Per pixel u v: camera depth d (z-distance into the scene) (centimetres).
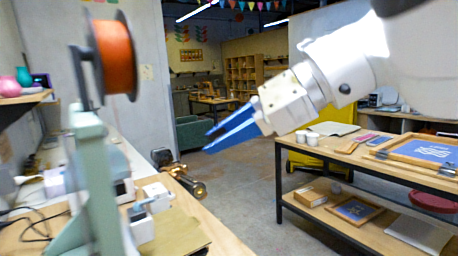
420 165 131.3
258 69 691.3
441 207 192.6
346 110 275.6
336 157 161.3
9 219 102.5
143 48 325.9
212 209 257.9
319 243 198.5
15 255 81.1
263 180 316.2
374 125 334.1
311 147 179.1
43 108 275.3
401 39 18.9
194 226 72.8
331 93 28.7
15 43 216.4
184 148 410.1
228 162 385.4
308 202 203.1
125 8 306.4
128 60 46.6
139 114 336.2
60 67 278.3
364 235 168.0
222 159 400.0
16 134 148.5
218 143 33.1
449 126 303.7
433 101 20.5
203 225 89.2
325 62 27.1
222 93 832.8
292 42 483.3
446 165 123.3
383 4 18.0
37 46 264.5
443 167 122.5
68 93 286.2
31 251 82.2
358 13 368.9
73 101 290.2
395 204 201.2
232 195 283.9
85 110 49.3
